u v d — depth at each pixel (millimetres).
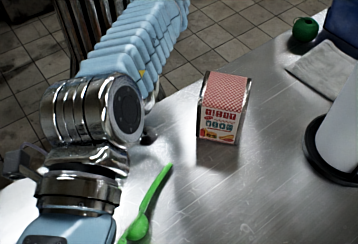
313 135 744
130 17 369
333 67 891
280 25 2307
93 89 251
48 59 2109
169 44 383
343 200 665
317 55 915
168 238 621
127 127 266
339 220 640
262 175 700
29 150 1696
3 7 2221
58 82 279
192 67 2058
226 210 654
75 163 241
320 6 2441
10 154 311
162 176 677
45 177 241
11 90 1948
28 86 1967
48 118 262
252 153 733
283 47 947
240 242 616
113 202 244
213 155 731
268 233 626
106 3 771
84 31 830
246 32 2262
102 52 313
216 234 625
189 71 2037
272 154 731
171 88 1951
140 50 318
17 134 1757
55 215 236
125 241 569
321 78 861
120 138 258
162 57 360
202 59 2101
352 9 883
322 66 893
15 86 1968
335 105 634
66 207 226
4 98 1911
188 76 2011
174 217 646
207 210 654
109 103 249
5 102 1892
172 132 769
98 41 858
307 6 2441
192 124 782
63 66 2069
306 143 725
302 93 840
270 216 646
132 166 715
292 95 836
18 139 1737
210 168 711
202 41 2208
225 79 689
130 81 280
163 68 2054
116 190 249
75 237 220
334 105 641
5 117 1826
